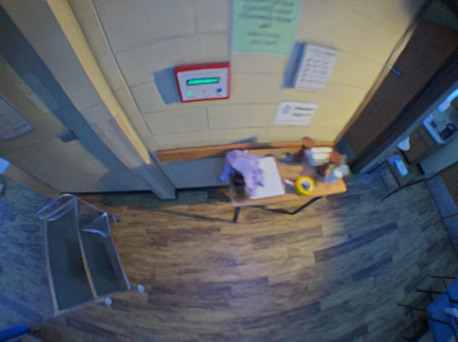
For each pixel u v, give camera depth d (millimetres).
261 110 905
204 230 1668
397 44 405
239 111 903
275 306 1239
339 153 2225
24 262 1108
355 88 723
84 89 497
